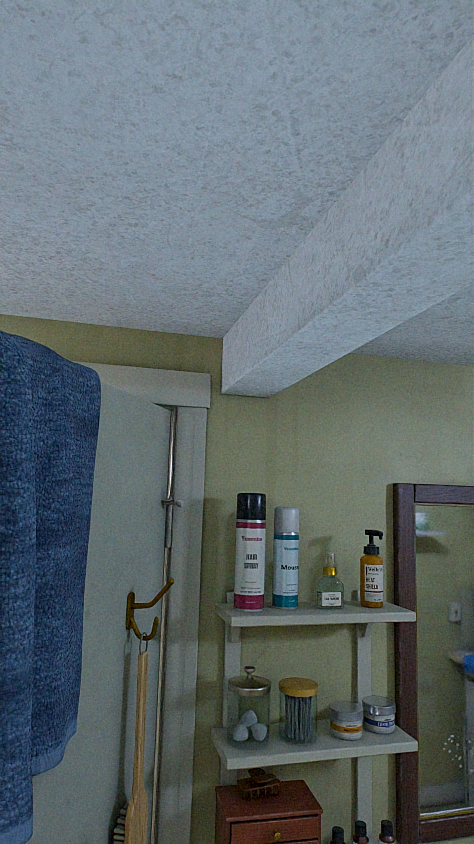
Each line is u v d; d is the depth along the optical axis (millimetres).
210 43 404
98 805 803
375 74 429
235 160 542
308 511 1136
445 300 890
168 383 1072
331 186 581
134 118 486
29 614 568
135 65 427
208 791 1013
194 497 1059
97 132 507
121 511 879
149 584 977
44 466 672
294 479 1137
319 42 400
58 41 407
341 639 1120
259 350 865
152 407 996
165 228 682
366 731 1023
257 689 945
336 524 1149
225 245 722
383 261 497
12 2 376
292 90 448
